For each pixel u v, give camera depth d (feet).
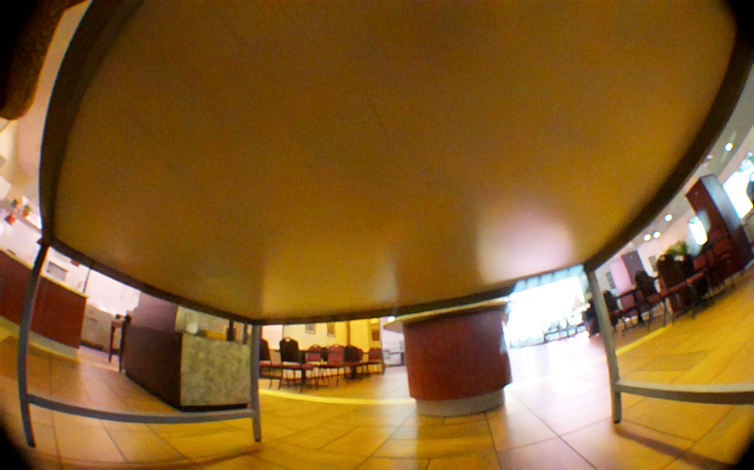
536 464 1.577
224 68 0.523
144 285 2.266
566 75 0.573
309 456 2.713
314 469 2.246
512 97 0.701
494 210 1.381
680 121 0.545
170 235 1.335
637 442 0.884
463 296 3.334
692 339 2.185
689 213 13.622
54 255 5.763
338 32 0.498
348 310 3.590
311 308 3.372
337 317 3.804
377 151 0.940
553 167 1.034
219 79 0.552
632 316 13.541
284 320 4.086
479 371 4.976
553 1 0.336
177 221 1.204
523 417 3.427
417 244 1.718
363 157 0.964
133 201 0.957
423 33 0.512
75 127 0.407
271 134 0.802
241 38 0.451
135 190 0.888
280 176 1.011
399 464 2.453
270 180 1.025
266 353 11.369
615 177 1.073
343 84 0.661
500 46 0.527
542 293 26.056
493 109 0.757
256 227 1.363
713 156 5.845
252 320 4.189
